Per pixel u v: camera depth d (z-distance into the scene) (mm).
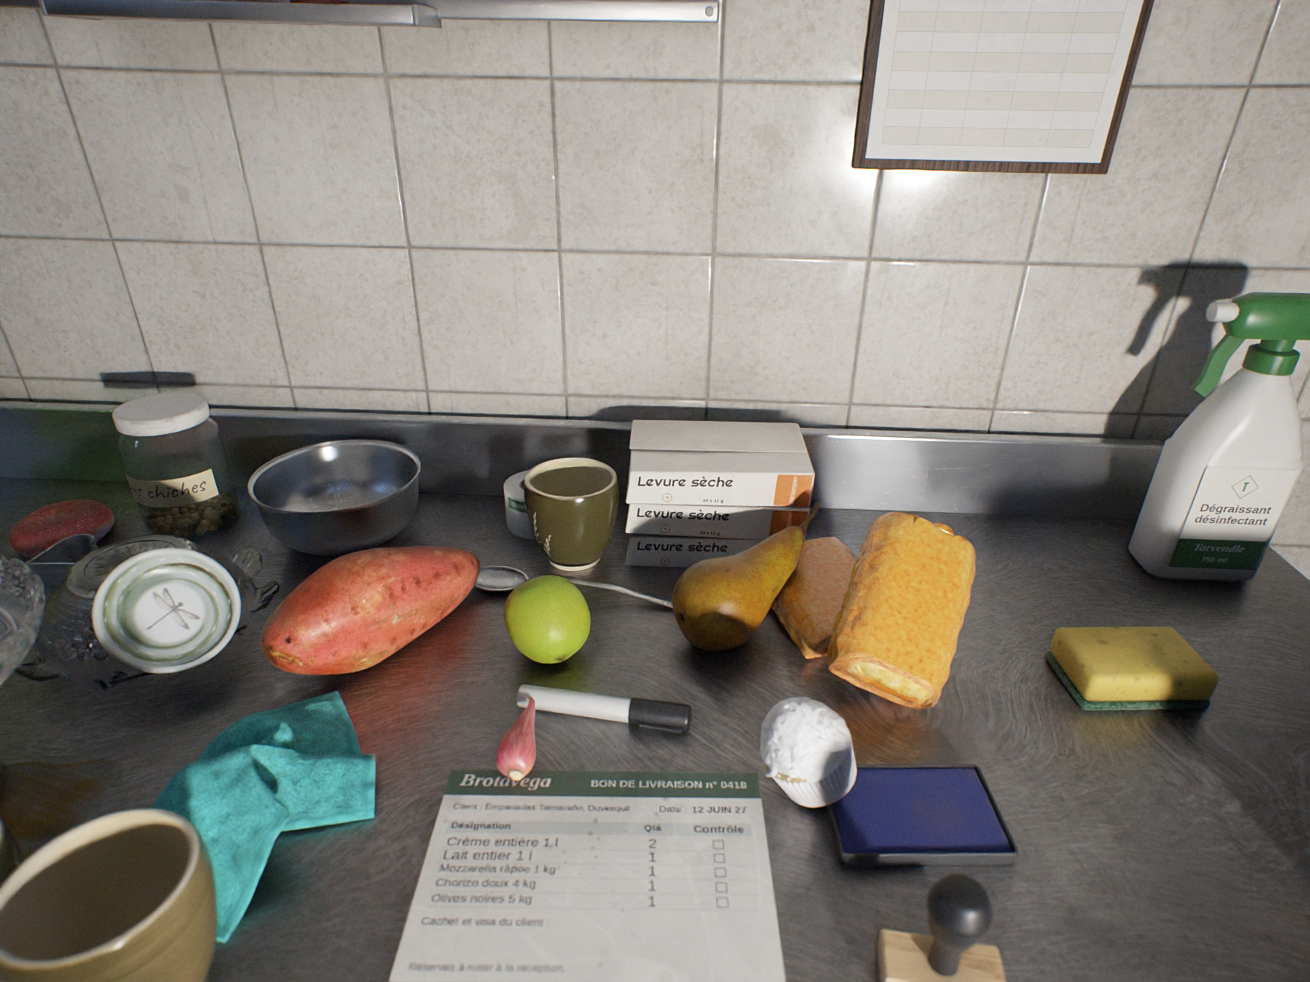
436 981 430
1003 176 750
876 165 746
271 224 809
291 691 631
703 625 644
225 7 658
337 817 520
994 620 723
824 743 506
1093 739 596
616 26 709
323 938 455
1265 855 511
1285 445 705
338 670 620
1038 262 786
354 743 579
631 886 481
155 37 734
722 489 743
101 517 820
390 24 667
